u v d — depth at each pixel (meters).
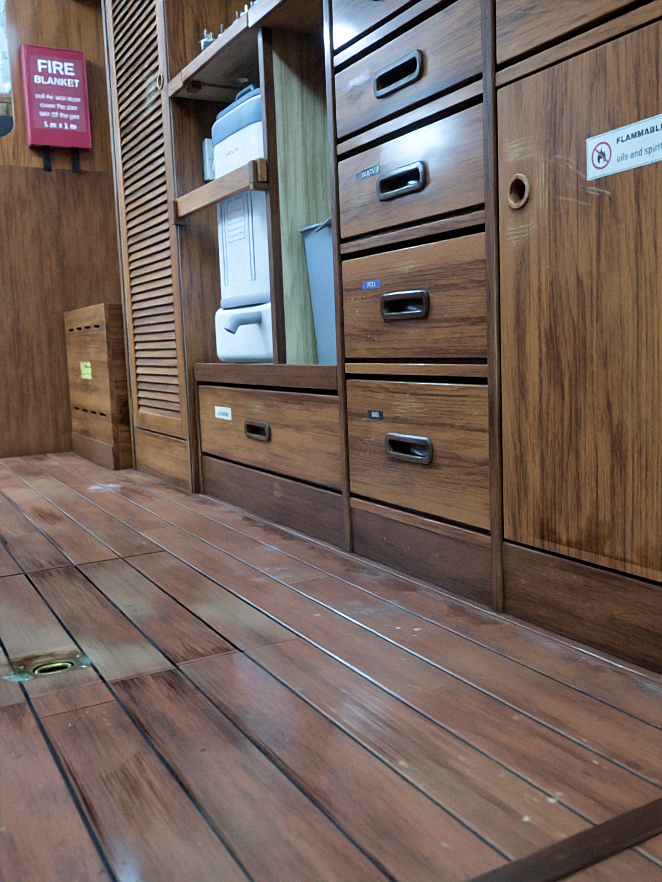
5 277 2.665
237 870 0.540
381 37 1.130
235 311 1.692
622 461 0.832
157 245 2.011
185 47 1.823
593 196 0.833
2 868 0.552
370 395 1.239
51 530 1.587
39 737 0.737
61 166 2.718
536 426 0.935
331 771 0.659
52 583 1.227
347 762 0.672
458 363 1.069
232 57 1.602
